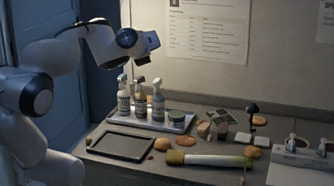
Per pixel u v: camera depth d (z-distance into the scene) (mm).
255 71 1941
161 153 1691
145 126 1880
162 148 1697
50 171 1204
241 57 1938
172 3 1964
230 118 1928
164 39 2062
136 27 2095
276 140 1747
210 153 1676
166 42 2061
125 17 2085
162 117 1936
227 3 1859
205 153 1678
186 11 1953
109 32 1334
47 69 1061
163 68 2130
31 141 1085
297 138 1739
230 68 1986
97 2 3331
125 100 1971
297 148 1583
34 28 2761
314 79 1838
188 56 2045
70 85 3362
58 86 3187
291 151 1549
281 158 1560
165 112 2028
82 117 3603
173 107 2086
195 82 2091
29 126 1076
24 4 2636
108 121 1950
